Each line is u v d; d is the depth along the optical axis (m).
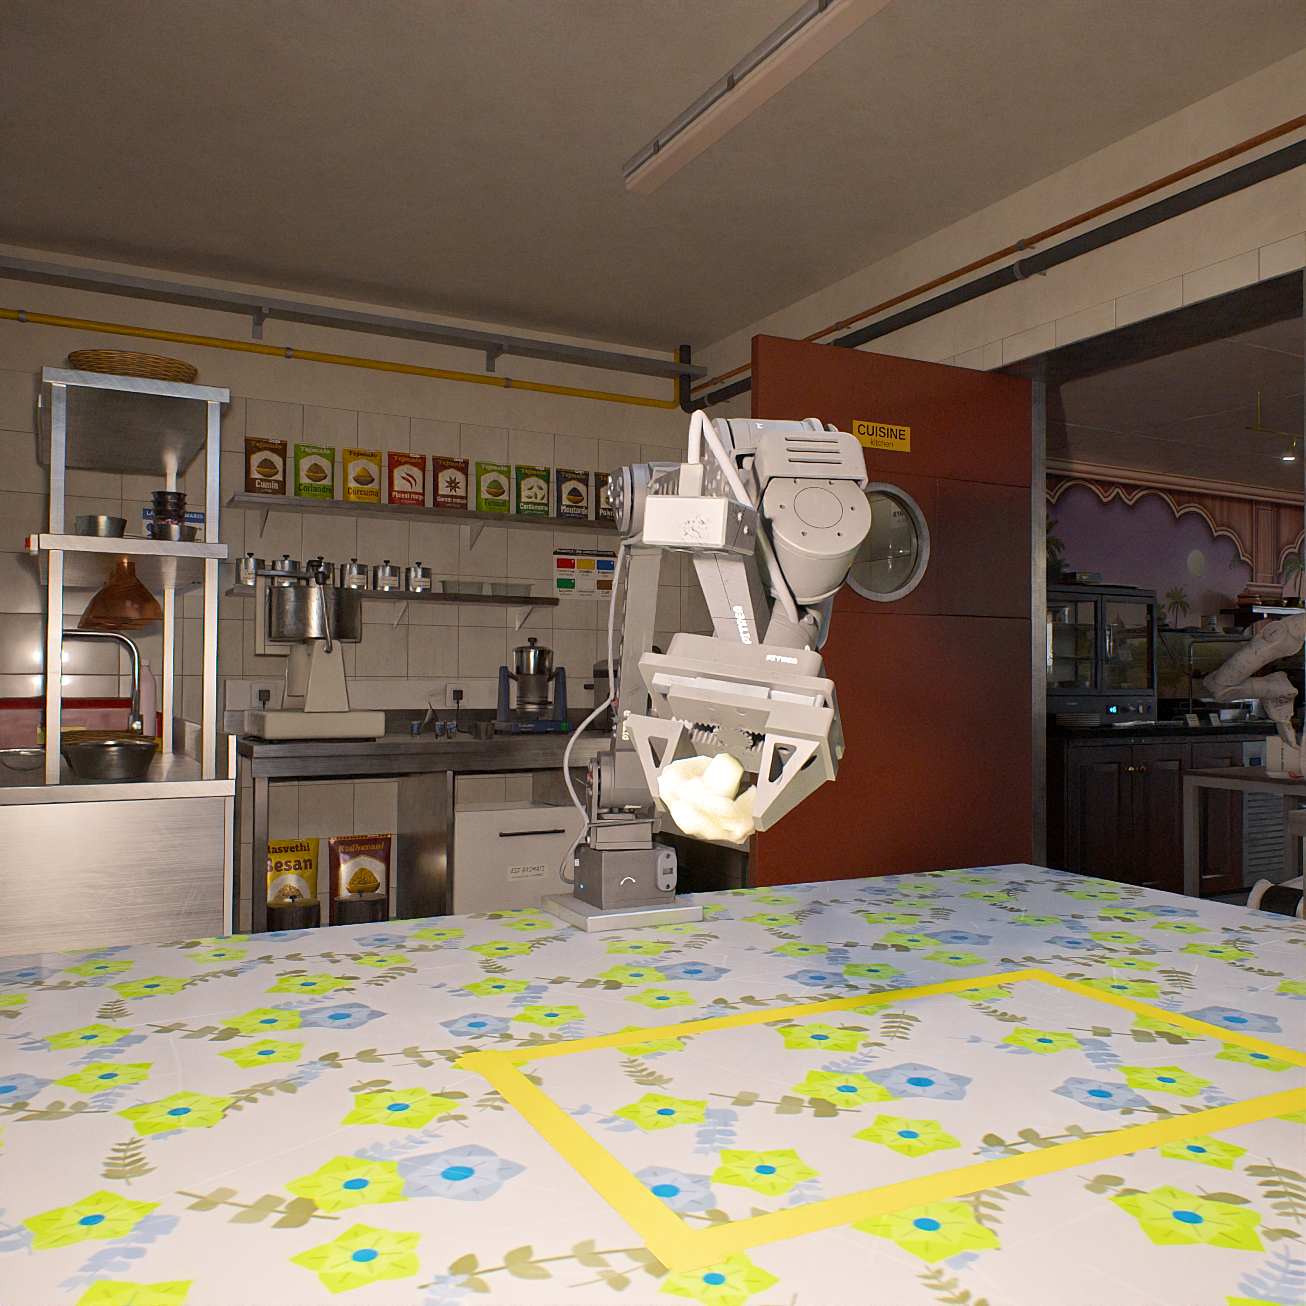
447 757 3.782
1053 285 3.204
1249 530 6.894
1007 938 1.263
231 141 3.043
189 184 3.310
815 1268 0.551
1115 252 3.019
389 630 4.371
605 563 4.815
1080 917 1.378
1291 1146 0.699
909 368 3.252
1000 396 3.404
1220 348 4.096
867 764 3.165
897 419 3.230
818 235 3.662
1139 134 2.957
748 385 4.403
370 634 4.336
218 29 2.518
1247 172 2.569
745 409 4.615
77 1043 0.883
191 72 2.697
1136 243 2.961
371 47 2.586
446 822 3.800
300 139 3.030
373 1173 0.654
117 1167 0.660
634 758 1.303
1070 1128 0.726
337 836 4.061
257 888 3.517
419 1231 0.586
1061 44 2.559
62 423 2.182
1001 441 3.403
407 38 2.549
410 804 4.177
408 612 4.410
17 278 3.734
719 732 0.607
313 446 4.158
